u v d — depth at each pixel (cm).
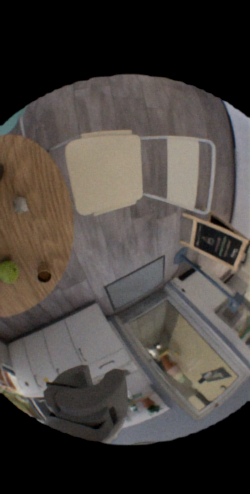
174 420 91.1
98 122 77.7
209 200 56.0
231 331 168.0
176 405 110.9
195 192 59.3
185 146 49.2
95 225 129.8
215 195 193.2
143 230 161.3
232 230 147.1
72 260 136.9
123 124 86.6
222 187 192.1
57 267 48.4
